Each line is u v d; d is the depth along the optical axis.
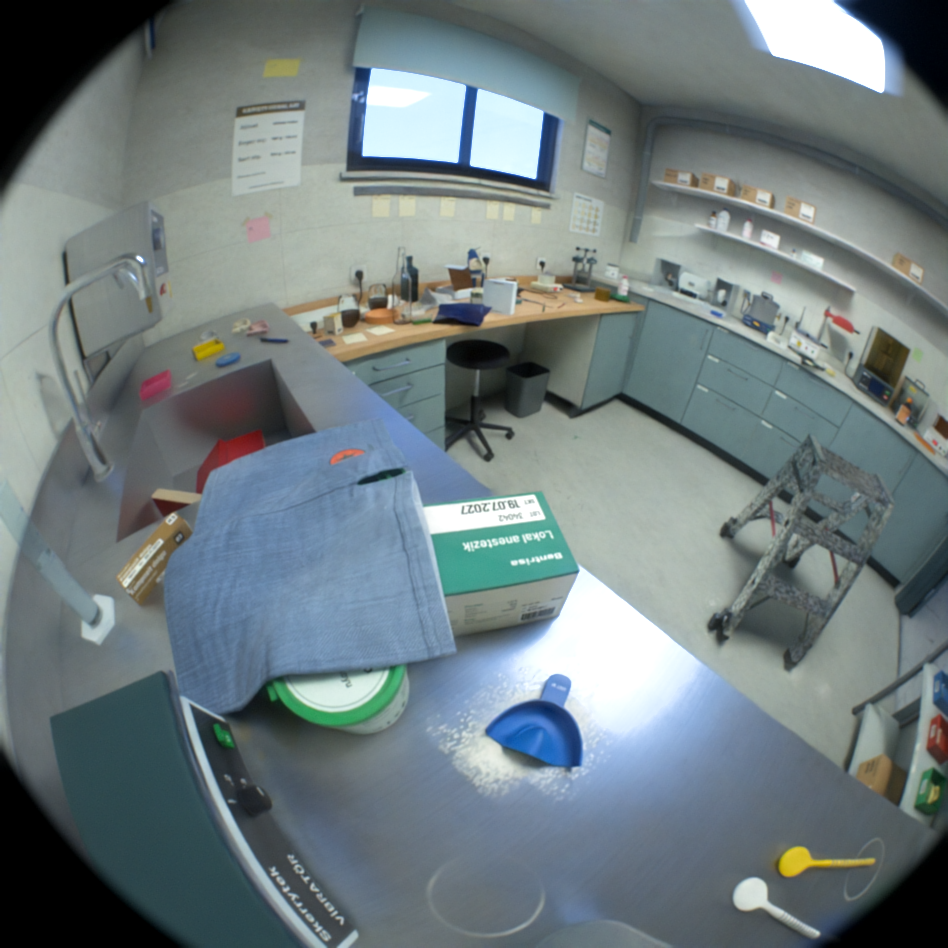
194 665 0.191
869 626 1.105
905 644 0.940
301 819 0.137
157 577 0.251
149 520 0.414
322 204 1.103
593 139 1.713
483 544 0.269
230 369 0.665
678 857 0.127
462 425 2.197
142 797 0.052
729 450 2.086
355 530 0.283
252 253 1.025
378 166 1.181
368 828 0.145
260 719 0.190
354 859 0.122
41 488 0.182
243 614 0.219
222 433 0.706
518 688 0.249
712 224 1.851
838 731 0.724
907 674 0.550
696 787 0.174
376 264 1.456
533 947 0.073
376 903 0.095
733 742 0.200
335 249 1.275
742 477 2.067
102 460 0.337
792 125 0.972
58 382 0.261
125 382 0.623
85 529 0.261
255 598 0.232
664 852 0.133
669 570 1.447
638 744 0.211
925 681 0.416
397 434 0.503
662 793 0.175
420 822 0.157
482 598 0.248
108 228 0.262
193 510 0.340
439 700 0.236
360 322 1.255
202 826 0.061
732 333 1.776
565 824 0.162
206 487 0.370
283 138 0.785
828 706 0.835
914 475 1.056
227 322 1.004
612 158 1.930
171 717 0.101
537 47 1.015
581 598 0.321
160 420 0.560
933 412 0.991
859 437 1.333
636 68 1.124
